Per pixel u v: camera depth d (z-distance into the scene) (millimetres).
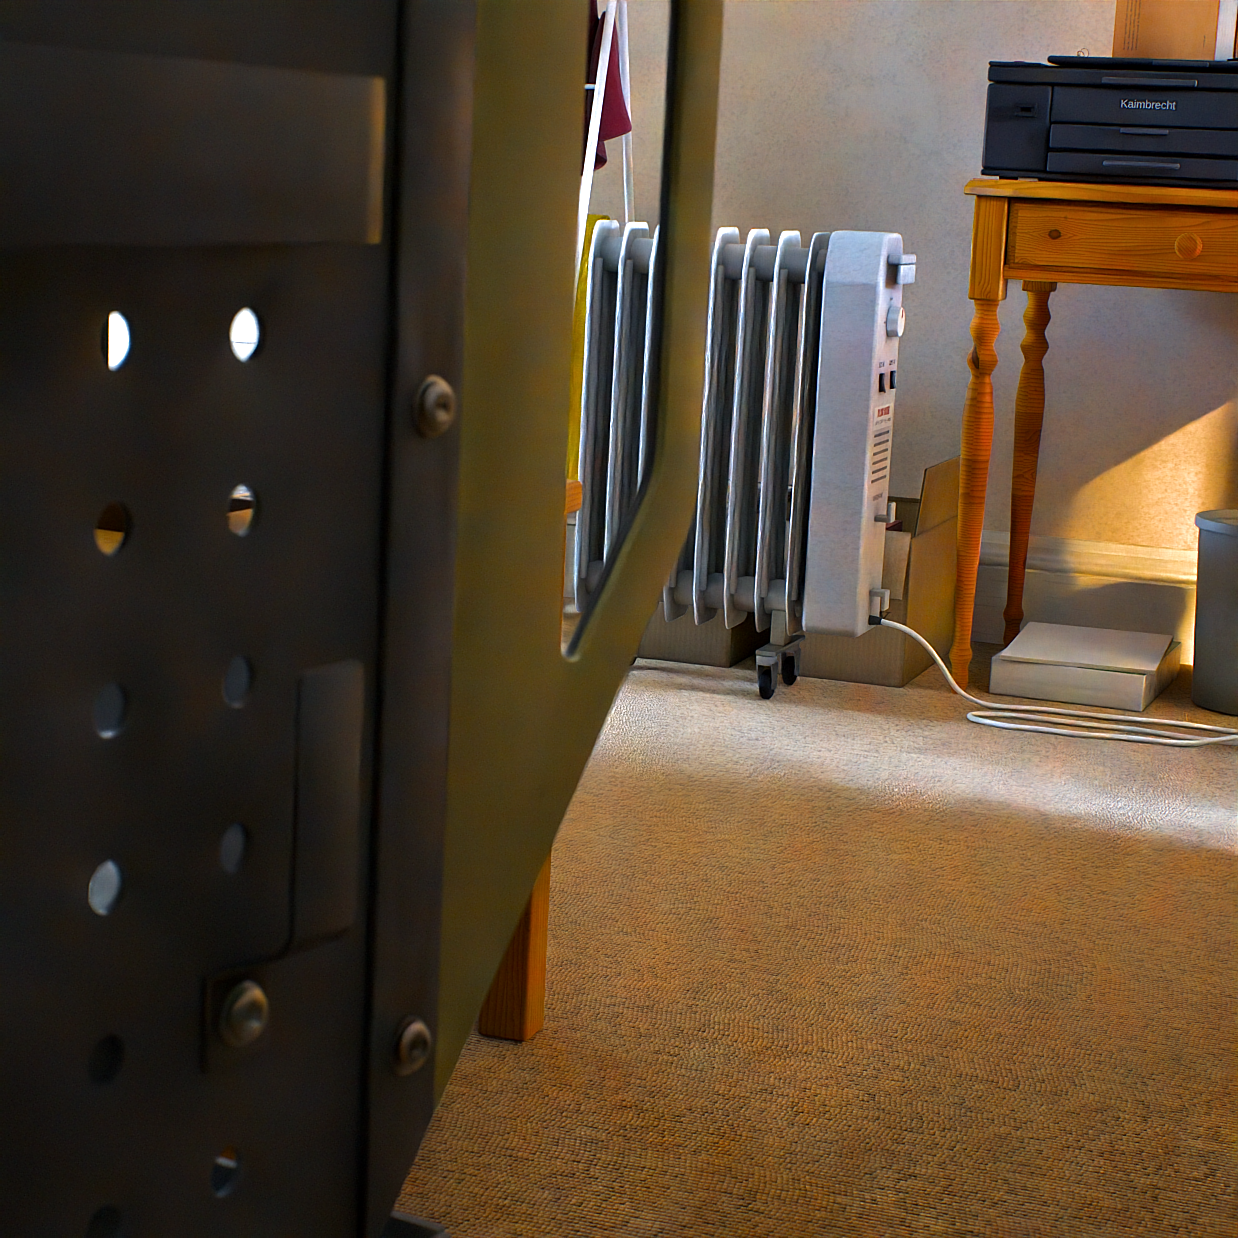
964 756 3174
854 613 3394
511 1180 1788
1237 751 3281
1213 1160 1892
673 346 777
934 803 2927
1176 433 3846
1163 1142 1922
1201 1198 1819
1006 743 3259
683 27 760
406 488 668
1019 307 3896
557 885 2519
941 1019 2176
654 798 2884
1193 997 2271
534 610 730
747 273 3391
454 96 664
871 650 3580
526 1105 1930
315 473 640
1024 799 2968
